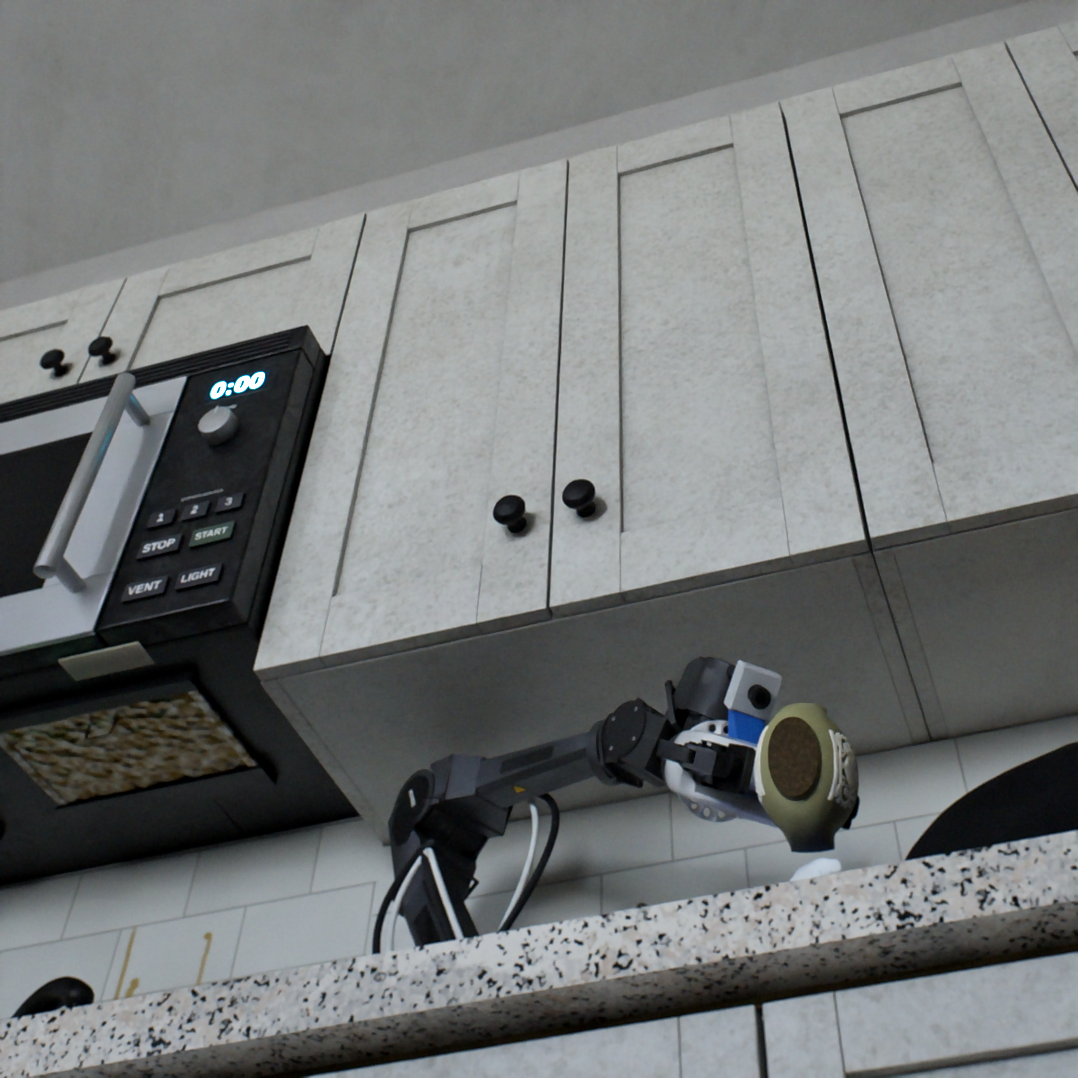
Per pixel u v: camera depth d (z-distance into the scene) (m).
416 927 1.220
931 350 1.395
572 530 1.335
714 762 0.968
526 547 1.336
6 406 1.717
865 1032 0.643
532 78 2.559
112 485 1.519
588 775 1.237
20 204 2.706
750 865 1.348
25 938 1.533
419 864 1.238
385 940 1.401
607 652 1.305
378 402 1.601
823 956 0.662
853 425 1.334
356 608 1.340
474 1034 0.702
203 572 1.359
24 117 2.592
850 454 1.332
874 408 1.343
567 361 1.543
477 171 2.596
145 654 1.360
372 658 1.309
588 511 1.344
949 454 1.279
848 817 0.913
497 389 1.554
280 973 0.726
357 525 1.445
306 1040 0.704
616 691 1.340
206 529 1.409
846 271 1.522
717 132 1.831
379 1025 0.696
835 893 0.671
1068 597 1.268
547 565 1.309
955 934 0.652
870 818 1.349
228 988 0.728
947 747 1.383
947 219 1.553
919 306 1.452
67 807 1.493
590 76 2.558
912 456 1.280
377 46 2.516
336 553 1.409
